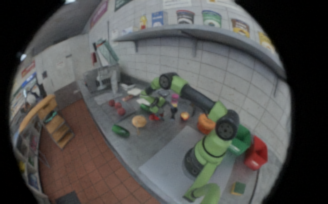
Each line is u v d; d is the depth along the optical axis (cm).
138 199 89.1
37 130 132.8
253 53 19.7
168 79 31.8
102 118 71.2
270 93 22.8
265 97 27.9
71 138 154.7
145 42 83.2
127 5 61.4
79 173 105.3
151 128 63.4
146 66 100.3
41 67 124.2
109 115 73.4
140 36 65.1
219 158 25.3
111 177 110.9
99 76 80.0
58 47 142.2
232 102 52.4
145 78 111.0
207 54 50.7
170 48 69.2
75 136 163.9
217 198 6.9
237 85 44.4
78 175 102.1
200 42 49.0
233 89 48.1
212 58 49.6
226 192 25.8
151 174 38.4
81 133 171.9
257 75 28.2
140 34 55.3
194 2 26.5
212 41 42.1
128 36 59.6
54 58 148.9
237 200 18.7
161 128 63.3
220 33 21.5
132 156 47.5
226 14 18.6
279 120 17.9
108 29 113.0
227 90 52.2
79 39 185.3
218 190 8.5
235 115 20.3
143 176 39.0
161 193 32.3
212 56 48.8
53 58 145.7
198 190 15.4
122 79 146.1
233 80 45.4
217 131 23.4
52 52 133.5
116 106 75.9
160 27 39.0
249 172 28.5
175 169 39.8
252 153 29.1
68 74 220.0
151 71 98.8
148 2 47.1
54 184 70.1
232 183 28.5
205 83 63.6
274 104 21.3
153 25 49.3
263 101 30.3
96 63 224.2
